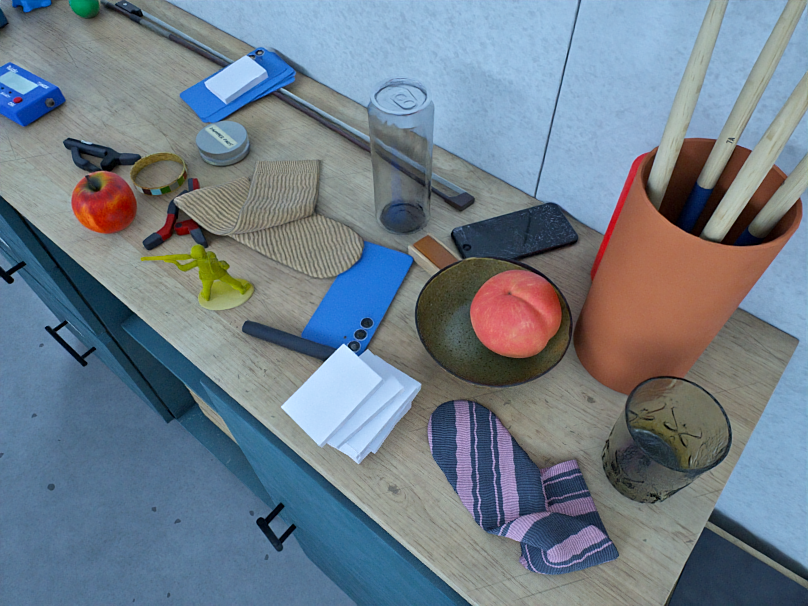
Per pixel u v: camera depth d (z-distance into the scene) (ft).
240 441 2.347
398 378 1.705
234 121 2.690
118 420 4.873
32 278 3.954
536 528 1.577
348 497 1.761
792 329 2.035
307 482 1.910
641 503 1.710
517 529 1.592
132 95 2.797
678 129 1.302
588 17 1.791
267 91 2.767
